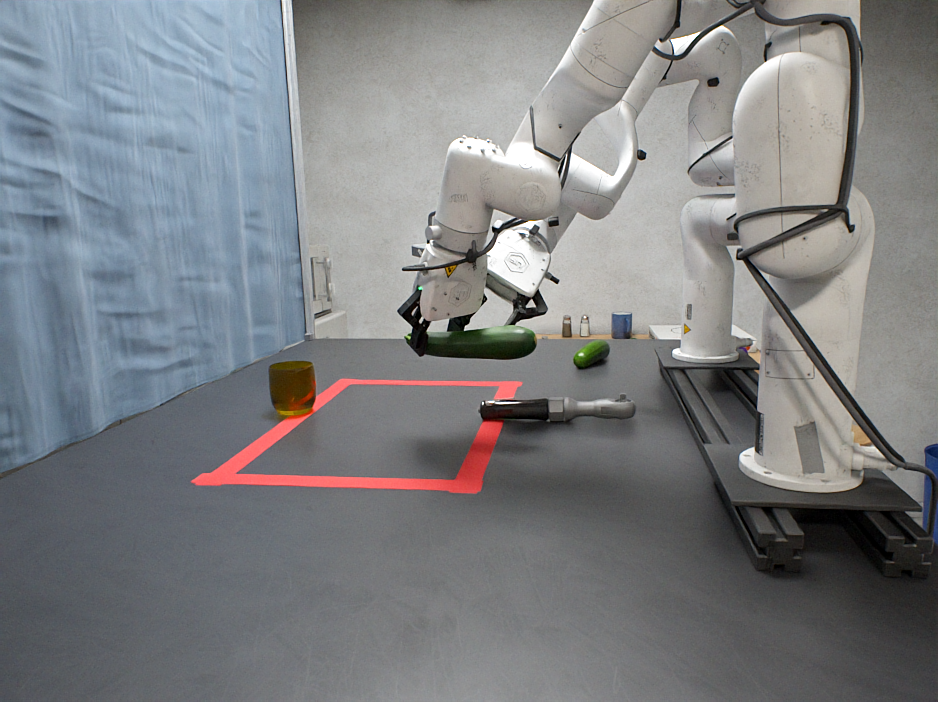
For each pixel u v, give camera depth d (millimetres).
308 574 664
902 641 537
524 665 521
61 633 576
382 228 2832
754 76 626
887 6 2403
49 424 1040
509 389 1350
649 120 2596
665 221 2665
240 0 1592
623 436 1050
